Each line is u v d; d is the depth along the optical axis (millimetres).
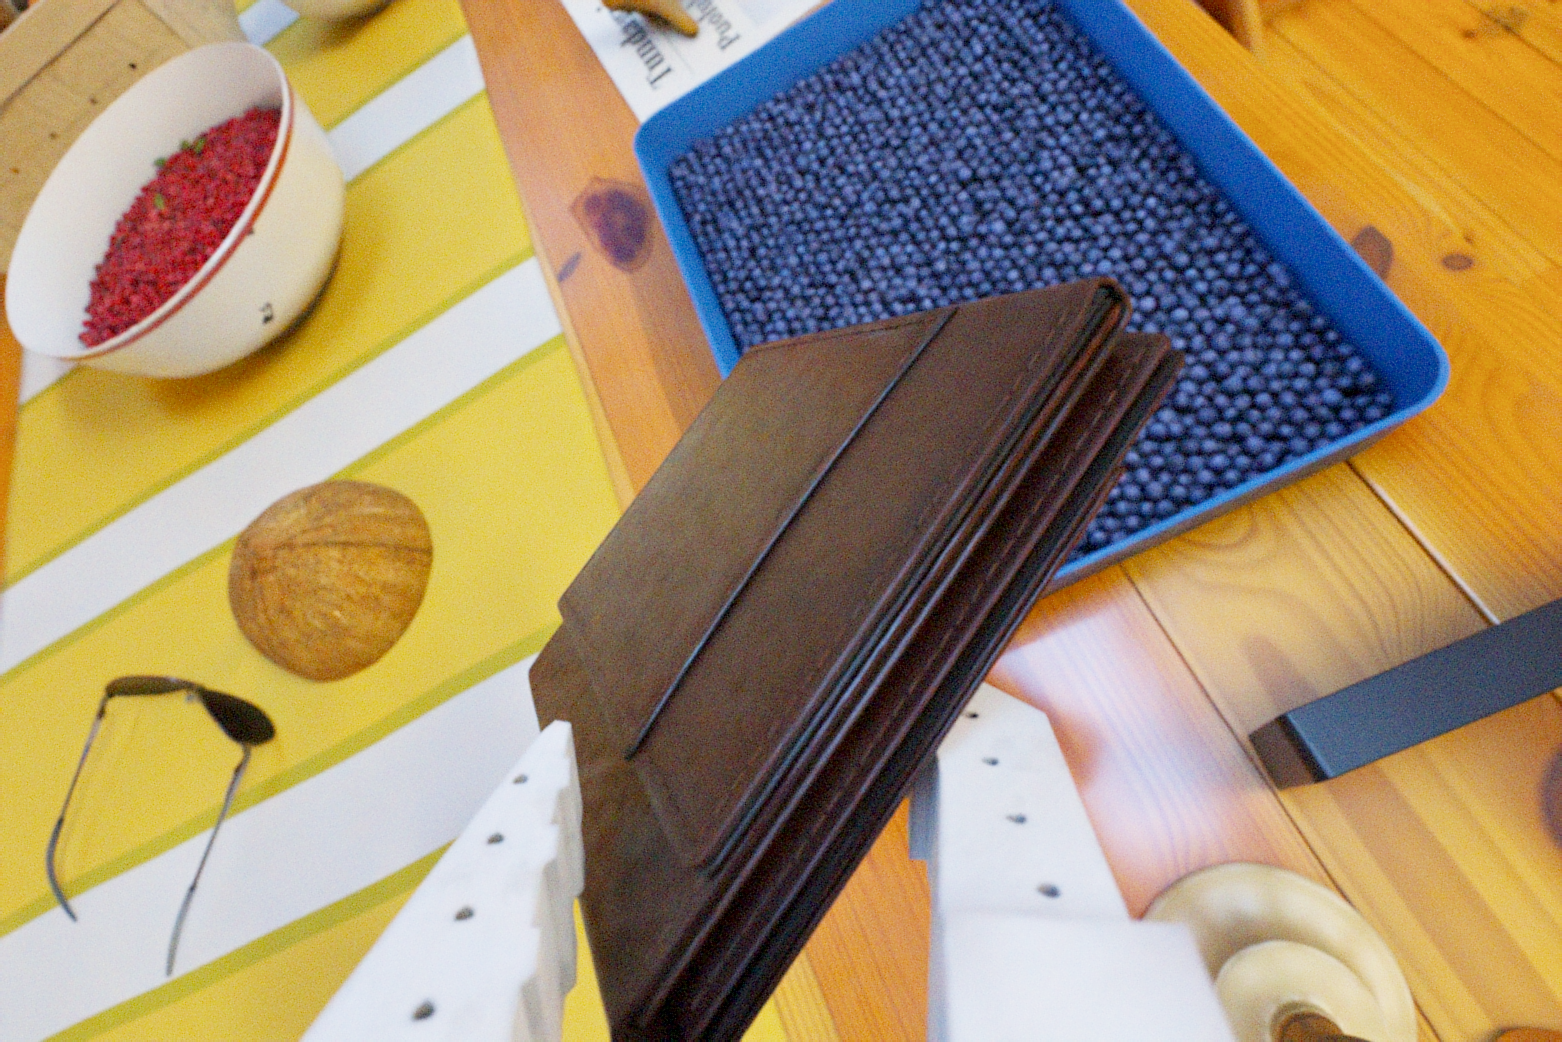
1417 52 1129
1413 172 1077
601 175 529
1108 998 53
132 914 457
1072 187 387
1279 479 294
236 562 436
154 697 509
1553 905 258
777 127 463
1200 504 292
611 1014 83
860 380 126
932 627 94
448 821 406
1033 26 424
